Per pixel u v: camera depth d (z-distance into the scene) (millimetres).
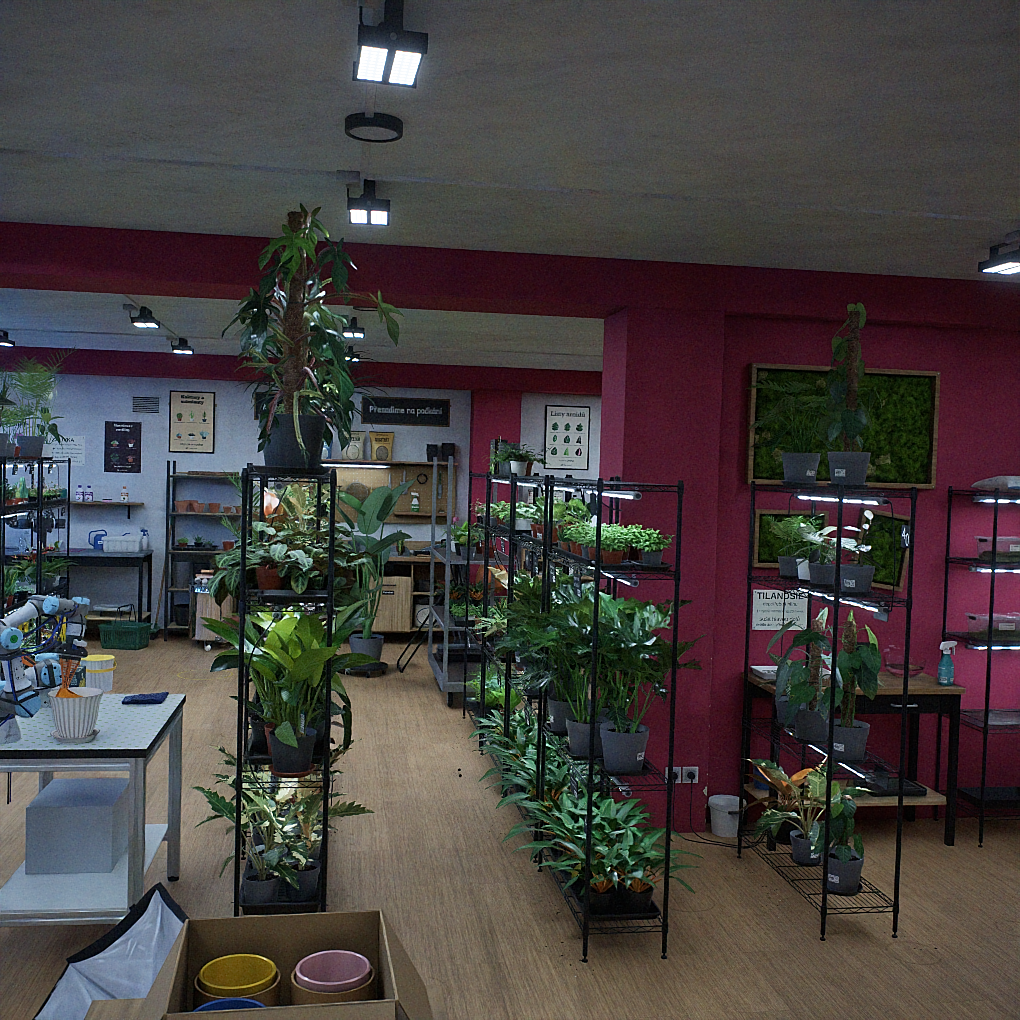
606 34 2634
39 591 8795
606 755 4229
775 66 2808
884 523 5801
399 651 10762
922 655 5900
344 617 4766
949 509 5846
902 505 5845
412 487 11681
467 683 7720
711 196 4145
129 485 11257
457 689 8205
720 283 5492
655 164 3736
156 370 10914
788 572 5060
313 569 4145
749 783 5733
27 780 6157
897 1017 3738
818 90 2974
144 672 9340
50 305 7721
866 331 5772
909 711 5443
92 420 11174
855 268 5487
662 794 5560
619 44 2694
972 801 5666
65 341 10145
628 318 5427
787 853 4963
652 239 4942
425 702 8483
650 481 5480
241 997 1686
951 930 4474
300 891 4079
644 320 5440
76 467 11169
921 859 5300
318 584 4105
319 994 1707
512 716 6533
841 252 5106
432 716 8017
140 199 4462
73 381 11129
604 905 4154
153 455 11281
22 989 3754
